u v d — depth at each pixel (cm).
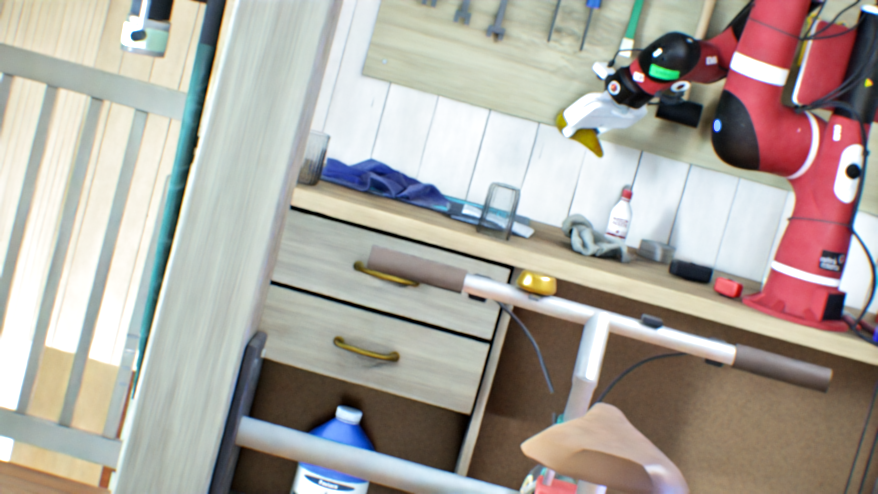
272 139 223.5
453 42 454.4
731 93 403.6
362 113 459.5
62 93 667.6
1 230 635.6
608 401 461.7
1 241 639.8
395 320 411.1
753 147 404.2
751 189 456.4
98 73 463.4
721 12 450.0
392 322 411.2
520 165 458.9
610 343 460.0
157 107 463.6
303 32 221.8
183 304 226.4
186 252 225.6
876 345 403.9
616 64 452.9
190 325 226.7
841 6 448.3
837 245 408.4
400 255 263.8
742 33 404.7
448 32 454.2
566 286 459.0
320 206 407.6
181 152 228.7
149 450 228.7
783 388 458.9
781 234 457.2
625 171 457.6
